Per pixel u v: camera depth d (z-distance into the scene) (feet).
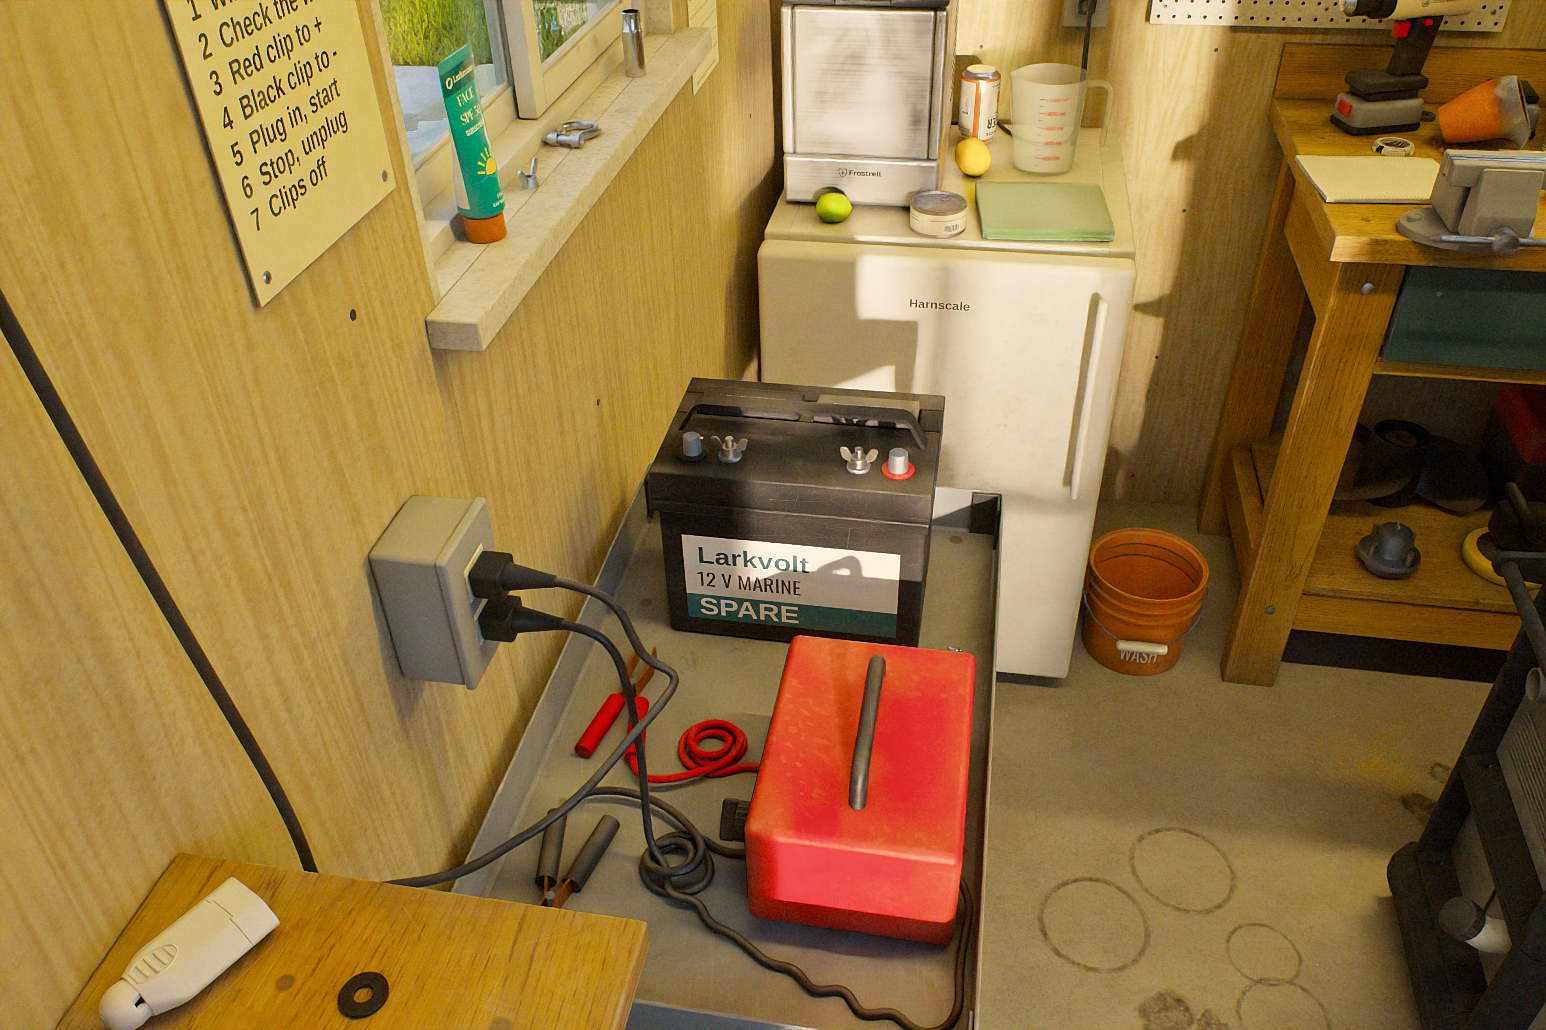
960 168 6.453
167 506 1.929
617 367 4.269
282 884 1.966
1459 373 5.846
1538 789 4.809
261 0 2.028
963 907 3.135
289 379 2.239
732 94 5.691
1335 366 5.933
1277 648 7.048
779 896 3.009
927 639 3.951
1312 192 5.855
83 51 1.667
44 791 1.720
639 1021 2.793
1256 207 7.332
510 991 1.803
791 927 3.100
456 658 2.716
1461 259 5.349
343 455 2.457
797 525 3.646
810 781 3.000
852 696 3.231
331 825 2.545
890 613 3.789
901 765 3.034
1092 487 6.290
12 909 1.680
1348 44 6.677
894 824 2.888
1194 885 6.138
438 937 1.880
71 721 1.761
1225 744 6.887
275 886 1.963
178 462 1.946
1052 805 6.568
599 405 4.104
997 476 6.356
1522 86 6.296
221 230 2.001
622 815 3.403
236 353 2.072
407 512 2.689
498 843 3.272
